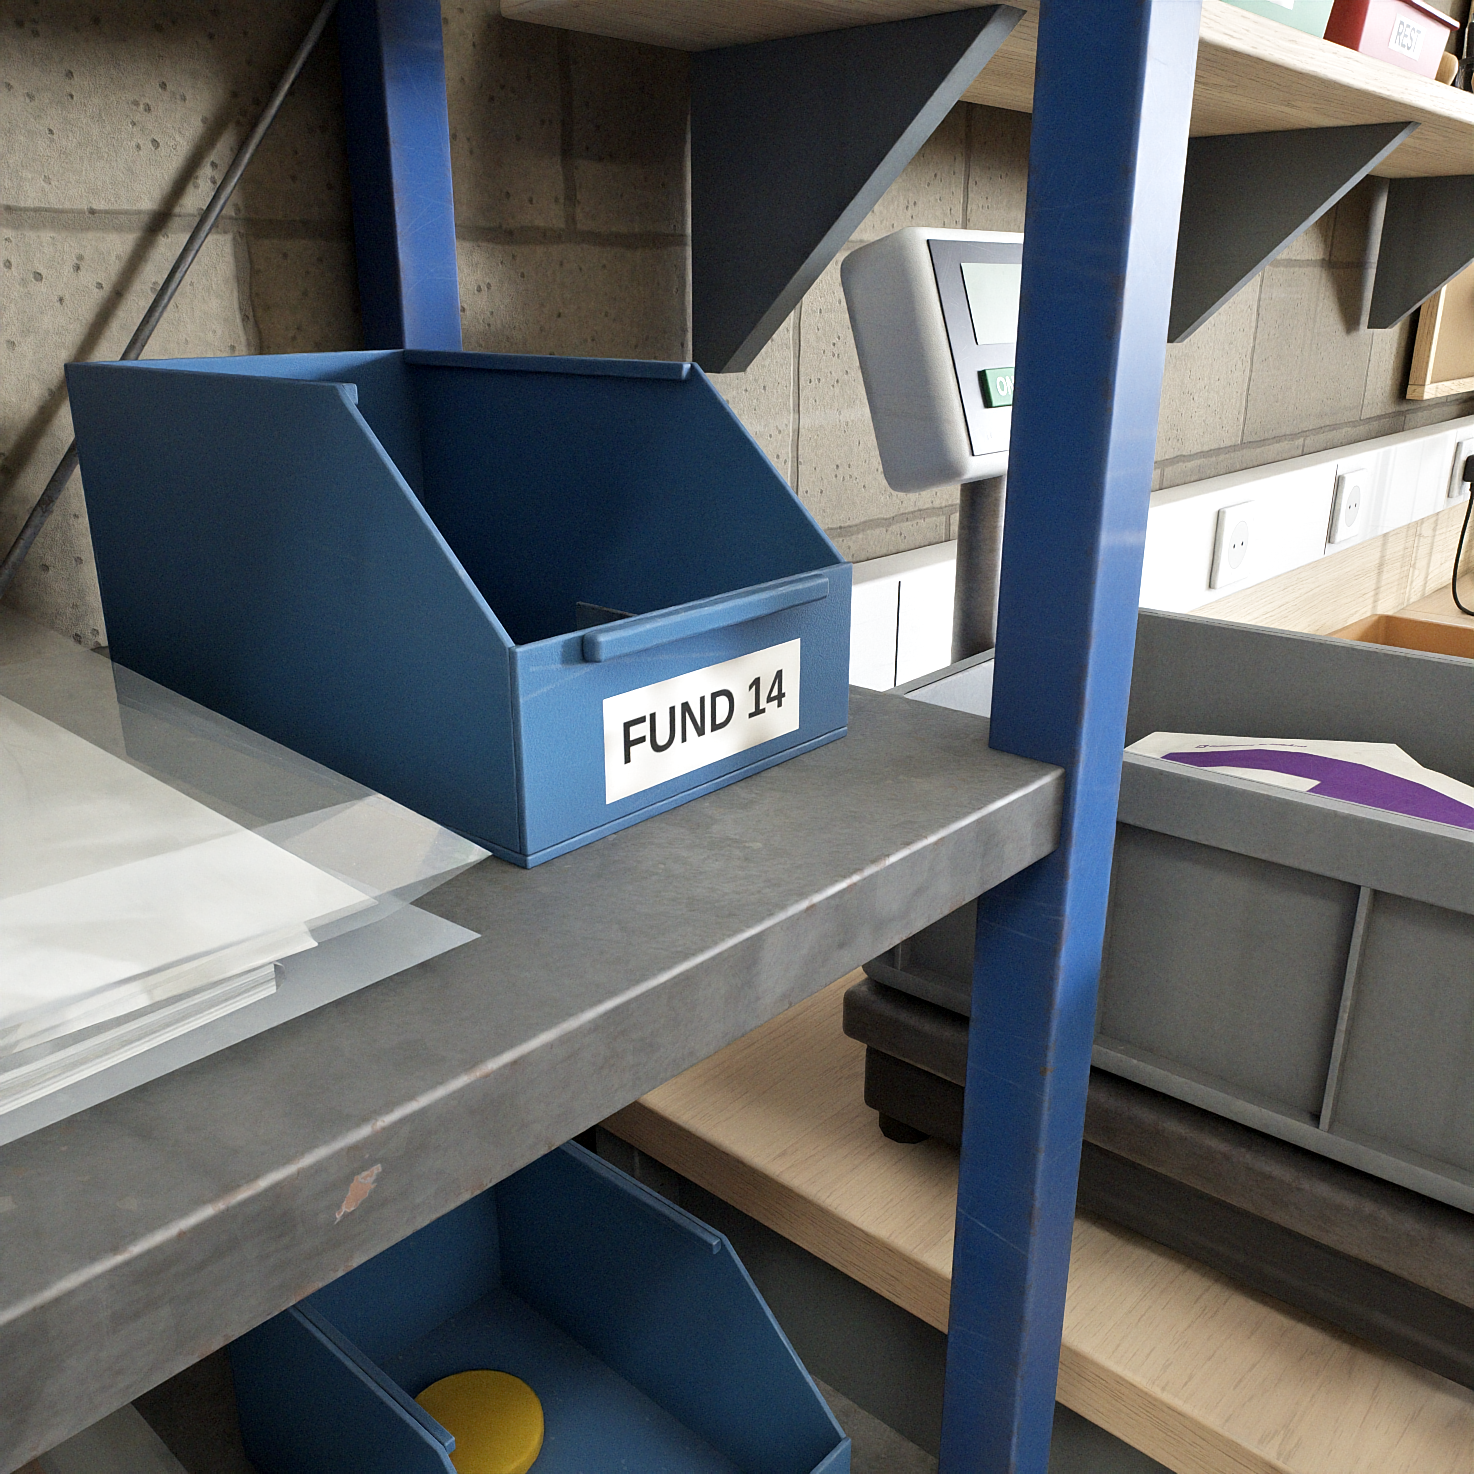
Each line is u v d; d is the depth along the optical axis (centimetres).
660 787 39.3
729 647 40.4
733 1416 59.0
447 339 64.1
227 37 57.9
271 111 58.3
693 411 47.1
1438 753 78.1
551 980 30.2
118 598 47.8
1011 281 71.2
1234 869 59.4
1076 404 40.2
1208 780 58.0
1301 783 69.8
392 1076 26.5
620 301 77.8
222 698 44.6
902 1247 68.3
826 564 45.0
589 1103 29.5
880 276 66.9
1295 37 80.2
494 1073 27.1
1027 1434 53.7
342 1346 50.6
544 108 70.8
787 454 92.0
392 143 59.7
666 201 78.7
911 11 64.5
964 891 40.3
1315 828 55.4
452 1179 26.9
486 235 69.9
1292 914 58.2
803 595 41.6
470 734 35.9
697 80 75.9
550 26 70.0
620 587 51.8
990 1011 48.3
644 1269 60.9
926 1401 77.2
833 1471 53.5
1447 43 171.2
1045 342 40.4
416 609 36.1
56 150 53.9
